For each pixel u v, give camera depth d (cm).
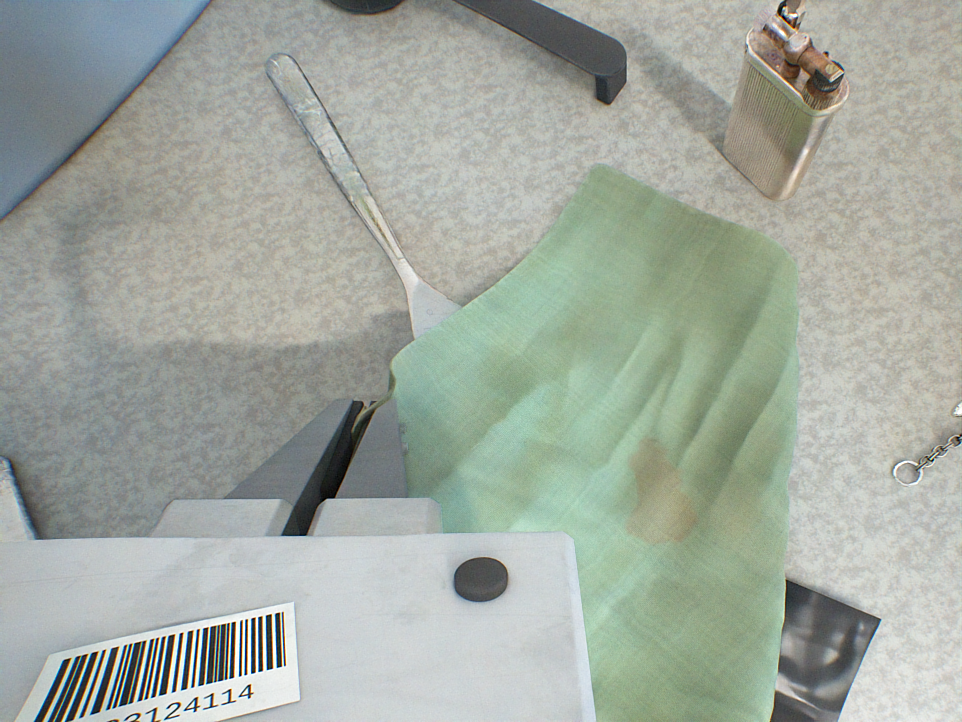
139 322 23.1
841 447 21.2
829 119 18.3
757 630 19.2
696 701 18.5
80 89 23.1
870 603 20.4
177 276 23.3
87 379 22.8
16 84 22.0
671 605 19.5
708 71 23.6
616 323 22.0
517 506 17.6
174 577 7.4
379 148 23.7
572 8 24.3
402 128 23.8
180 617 6.9
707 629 19.4
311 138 23.4
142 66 24.0
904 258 22.1
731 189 22.8
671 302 22.0
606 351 21.7
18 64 21.9
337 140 23.2
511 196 23.2
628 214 22.7
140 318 23.1
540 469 18.5
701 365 21.4
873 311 21.9
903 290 21.9
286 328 22.8
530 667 6.7
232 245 23.4
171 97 24.5
